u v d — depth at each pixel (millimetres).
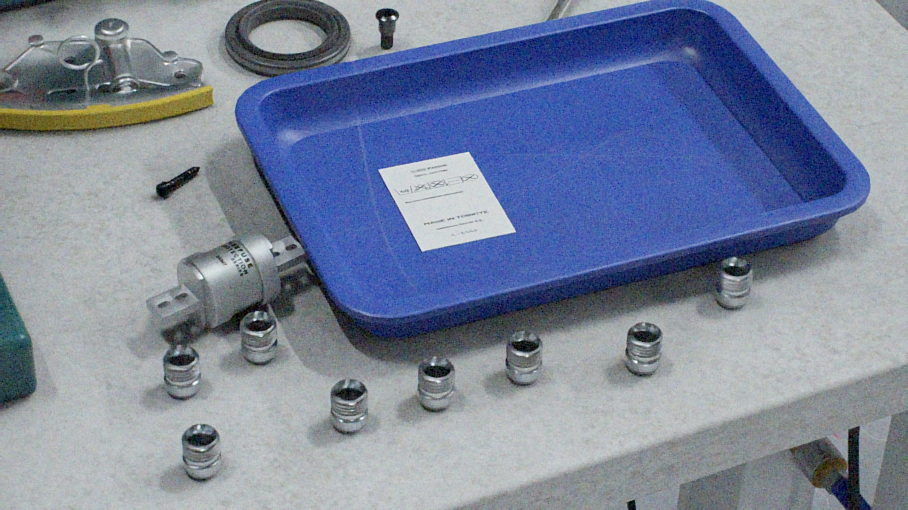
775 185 941
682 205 929
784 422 857
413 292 882
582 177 941
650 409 843
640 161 951
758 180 943
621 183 939
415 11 1041
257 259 861
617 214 923
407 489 807
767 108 967
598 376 856
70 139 958
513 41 982
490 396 845
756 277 903
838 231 927
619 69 1002
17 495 798
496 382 851
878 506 1039
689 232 884
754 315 885
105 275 891
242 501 800
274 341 854
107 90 980
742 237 886
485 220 916
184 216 921
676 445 837
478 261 897
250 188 936
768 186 941
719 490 1464
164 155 952
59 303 878
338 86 959
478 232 910
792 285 900
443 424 833
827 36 1036
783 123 957
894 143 975
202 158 951
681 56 1010
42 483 803
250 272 860
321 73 958
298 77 955
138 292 884
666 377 856
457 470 815
